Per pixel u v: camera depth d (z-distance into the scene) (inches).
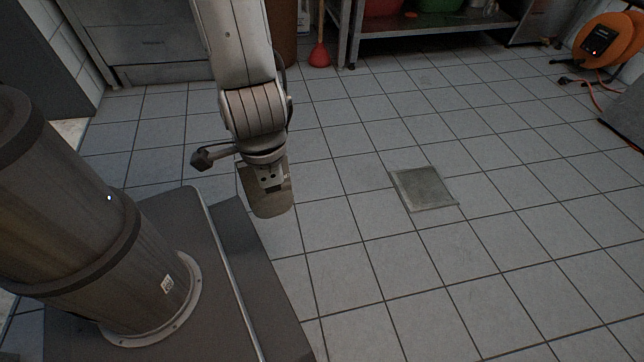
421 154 48.26
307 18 70.09
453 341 30.71
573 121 55.69
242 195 41.33
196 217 27.82
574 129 54.17
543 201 43.14
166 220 27.47
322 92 58.20
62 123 48.82
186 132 49.01
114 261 14.45
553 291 34.64
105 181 41.79
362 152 47.94
